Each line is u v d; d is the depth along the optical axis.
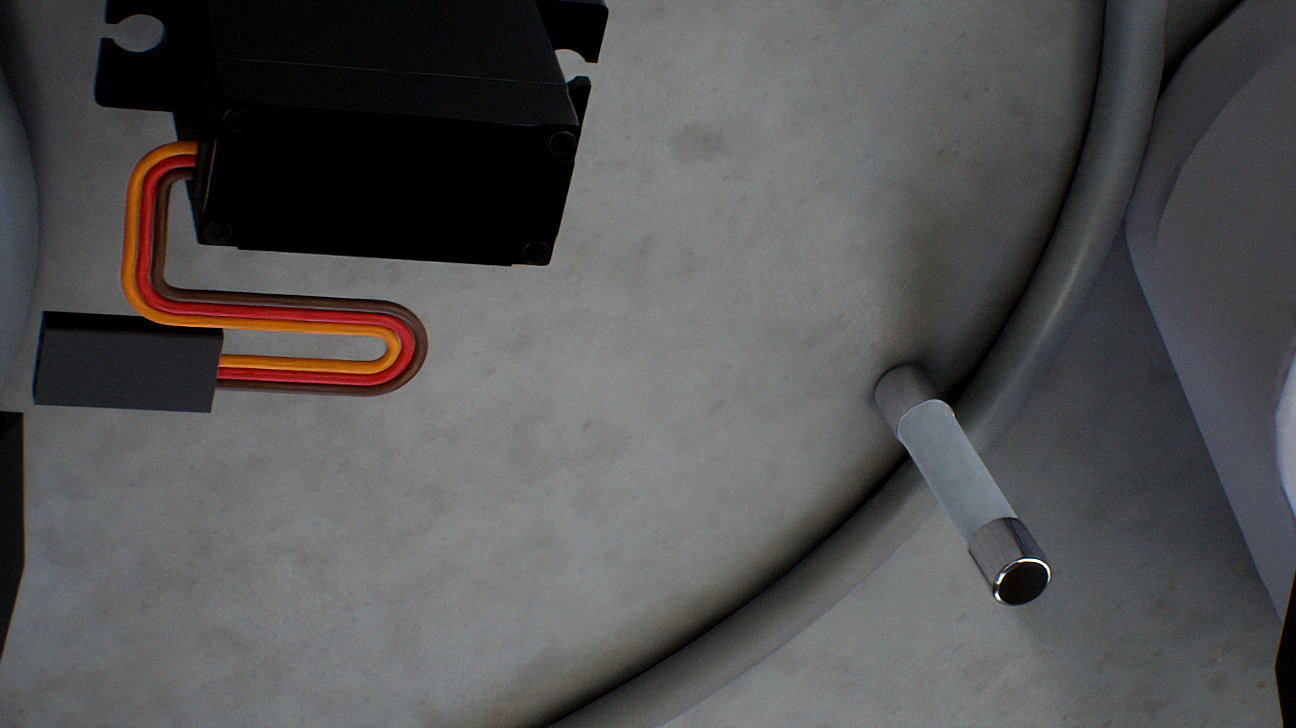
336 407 0.322
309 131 0.253
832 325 0.337
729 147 0.318
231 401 0.317
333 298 0.263
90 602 0.327
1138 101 0.324
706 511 0.348
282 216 0.257
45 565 0.322
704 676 0.355
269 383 0.266
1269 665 0.395
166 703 0.339
